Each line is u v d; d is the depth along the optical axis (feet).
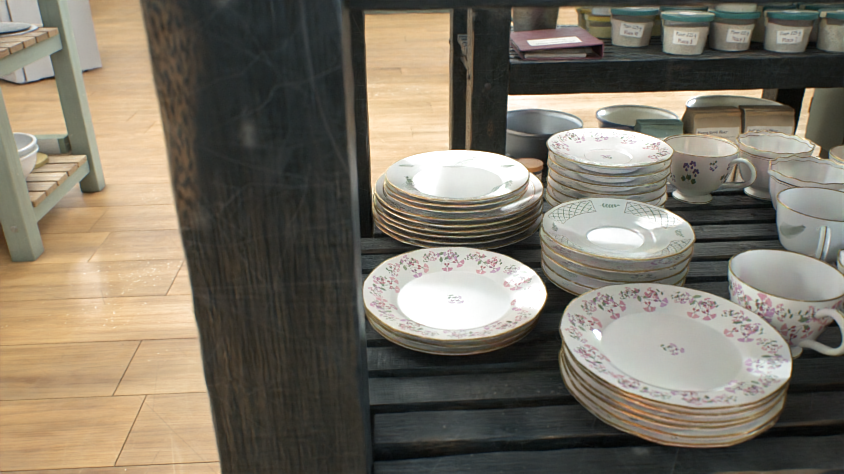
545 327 2.015
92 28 12.067
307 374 1.295
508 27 5.164
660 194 2.572
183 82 1.054
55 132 8.999
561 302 2.138
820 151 7.329
